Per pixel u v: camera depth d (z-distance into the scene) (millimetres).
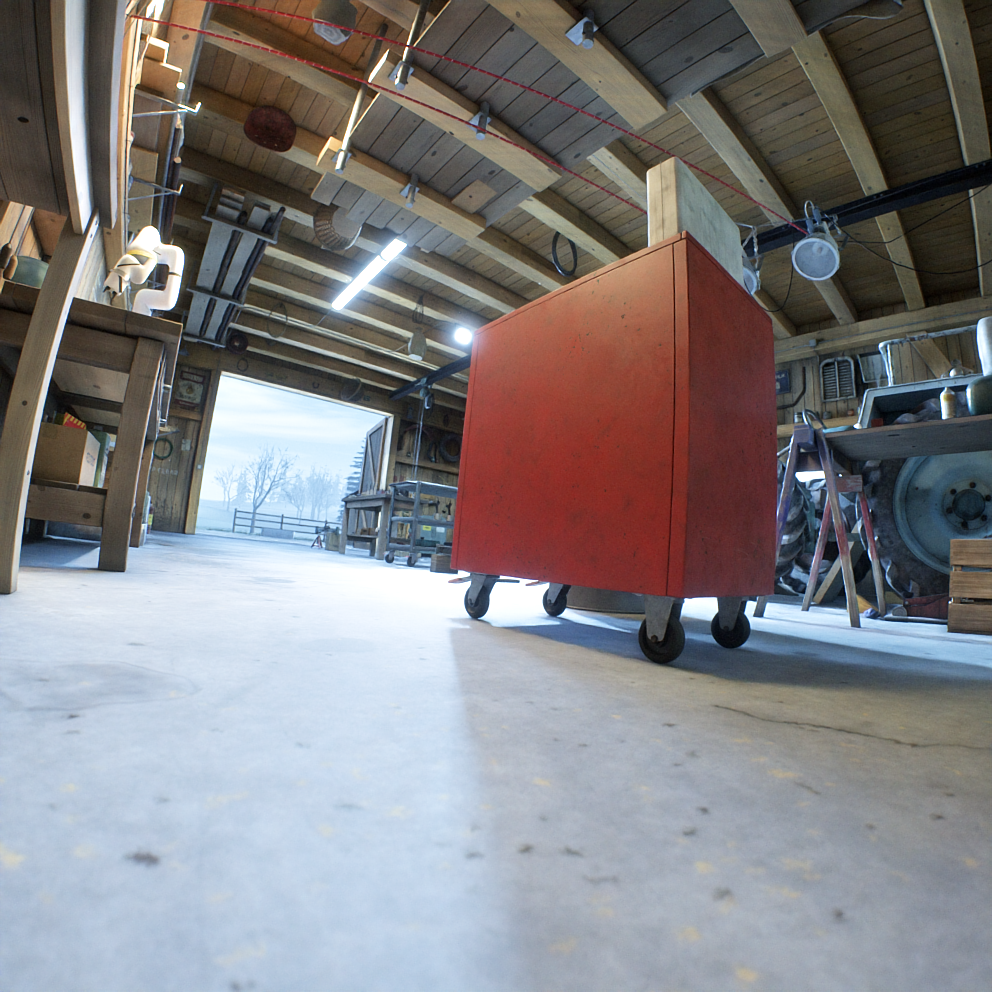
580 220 4515
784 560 2860
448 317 6640
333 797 306
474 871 242
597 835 289
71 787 234
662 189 976
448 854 256
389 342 7914
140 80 1949
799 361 6136
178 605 962
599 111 2186
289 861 225
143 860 193
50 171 683
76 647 521
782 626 1597
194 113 2161
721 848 270
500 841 276
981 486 1931
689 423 843
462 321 6765
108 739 313
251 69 2878
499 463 1259
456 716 516
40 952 113
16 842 168
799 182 3649
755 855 258
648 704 611
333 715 471
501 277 5924
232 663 601
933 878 204
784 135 3186
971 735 433
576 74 1891
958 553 1444
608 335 1021
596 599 1815
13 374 1502
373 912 196
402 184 2749
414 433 11086
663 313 914
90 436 1474
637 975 165
